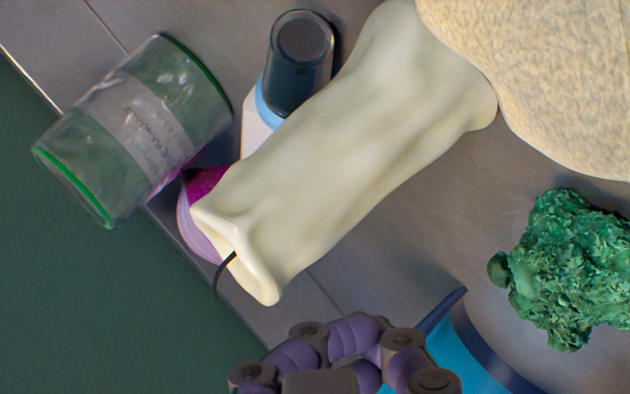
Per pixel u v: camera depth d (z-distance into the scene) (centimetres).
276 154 37.5
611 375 52.3
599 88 26.6
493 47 29.8
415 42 37.8
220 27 55.5
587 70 26.7
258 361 26.4
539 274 39.6
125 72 61.6
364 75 38.2
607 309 40.4
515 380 61.9
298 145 37.4
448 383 26.1
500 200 46.5
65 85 69.5
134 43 68.4
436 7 32.2
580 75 27.1
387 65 37.8
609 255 38.8
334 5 44.3
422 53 37.9
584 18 26.0
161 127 60.9
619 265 38.9
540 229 40.4
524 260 40.1
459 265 55.9
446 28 32.0
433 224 54.2
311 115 38.2
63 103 69.6
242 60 56.7
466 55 31.9
